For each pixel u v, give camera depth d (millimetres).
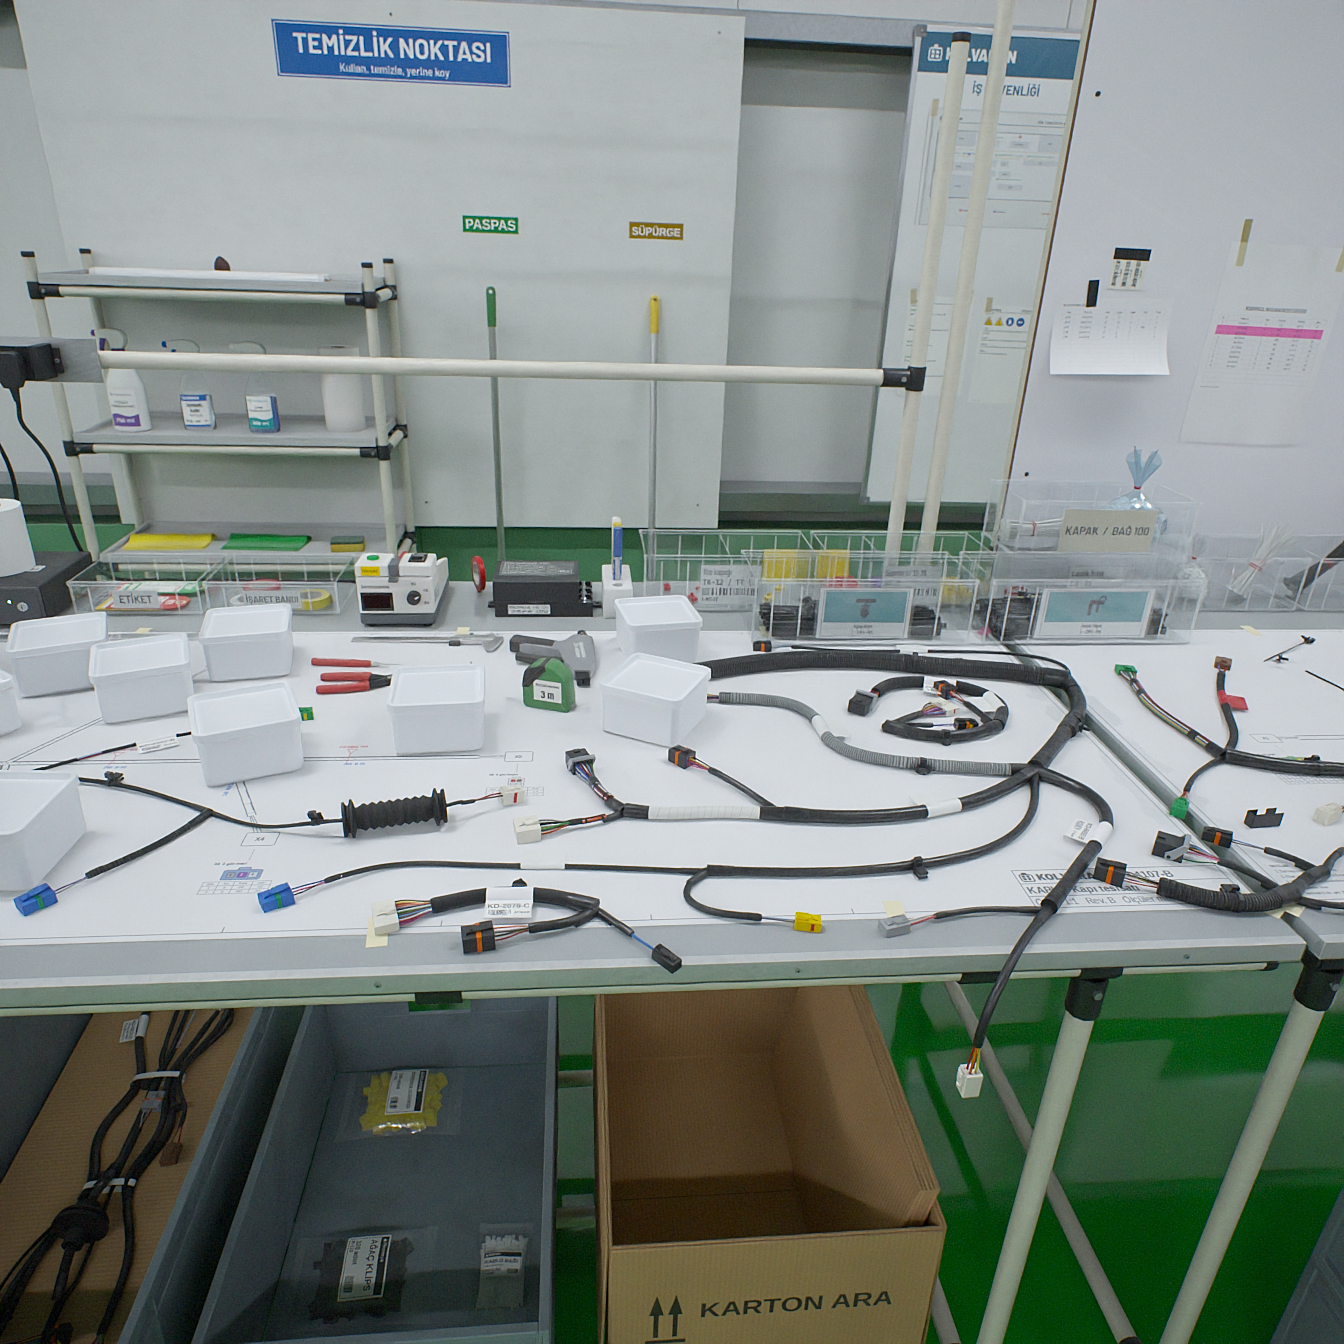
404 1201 1468
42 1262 1322
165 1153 1428
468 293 2862
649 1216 1471
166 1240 1127
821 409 3273
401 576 1546
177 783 1127
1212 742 1276
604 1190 1183
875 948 908
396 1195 1476
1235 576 1827
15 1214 1381
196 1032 1659
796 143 2931
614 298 2903
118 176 2660
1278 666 1554
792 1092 1614
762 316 3131
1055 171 2861
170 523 3046
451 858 1013
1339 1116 1880
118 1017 1690
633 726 1248
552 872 997
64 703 1299
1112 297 1698
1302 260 1699
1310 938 957
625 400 3030
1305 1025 1001
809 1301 1177
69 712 1276
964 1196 1696
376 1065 1687
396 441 2824
